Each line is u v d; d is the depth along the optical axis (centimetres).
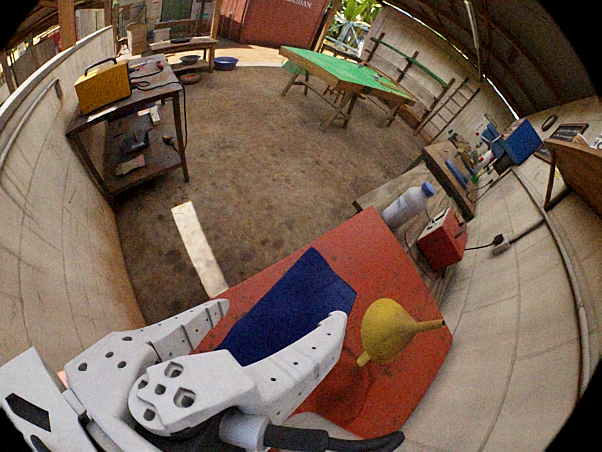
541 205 31.7
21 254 14.2
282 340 27.4
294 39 471.7
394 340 27.8
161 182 133.8
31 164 19.8
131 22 255.2
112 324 52.0
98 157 92.1
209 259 120.2
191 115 180.9
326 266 34.9
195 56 227.8
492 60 103.5
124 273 90.9
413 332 26.2
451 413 17.1
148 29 333.4
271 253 135.2
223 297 28.6
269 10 330.0
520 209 47.7
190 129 169.8
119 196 116.2
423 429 18.5
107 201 98.5
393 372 29.3
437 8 93.8
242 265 125.2
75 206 52.0
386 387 27.4
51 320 19.2
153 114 132.2
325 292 33.2
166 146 125.0
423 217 78.8
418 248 67.6
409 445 16.6
